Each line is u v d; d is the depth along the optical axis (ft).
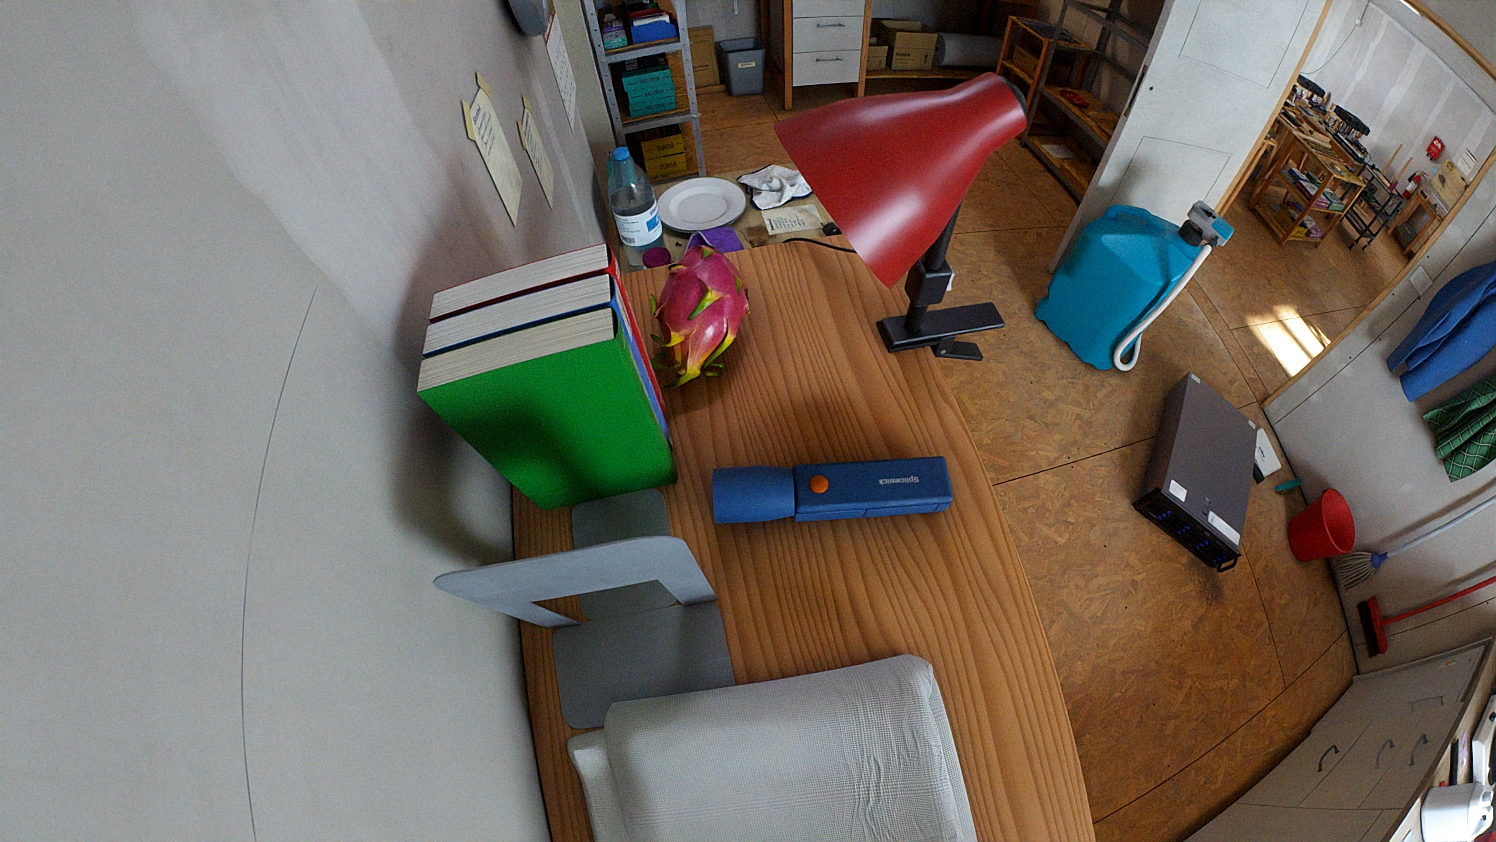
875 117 0.783
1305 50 2.768
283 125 0.508
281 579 0.477
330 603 0.559
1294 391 4.966
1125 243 4.748
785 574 1.187
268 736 0.372
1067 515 5.314
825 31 7.799
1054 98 7.152
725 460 1.325
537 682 1.097
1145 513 5.153
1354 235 8.156
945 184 0.821
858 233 0.841
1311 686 3.785
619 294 0.868
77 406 0.211
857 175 0.796
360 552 0.657
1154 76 3.730
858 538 1.213
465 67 1.287
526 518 1.284
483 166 1.441
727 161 8.528
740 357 1.464
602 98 6.075
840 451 1.317
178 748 0.245
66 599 0.171
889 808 0.854
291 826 0.342
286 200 0.541
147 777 0.194
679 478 1.310
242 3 0.337
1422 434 2.682
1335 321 6.504
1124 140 4.629
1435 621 2.296
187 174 0.335
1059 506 5.371
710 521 1.255
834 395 1.391
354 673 0.564
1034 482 5.527
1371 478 3.635
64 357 0.193
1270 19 2.524
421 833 0.557
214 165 0.379
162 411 0.325
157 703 0.242
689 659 1.106
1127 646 4.563
